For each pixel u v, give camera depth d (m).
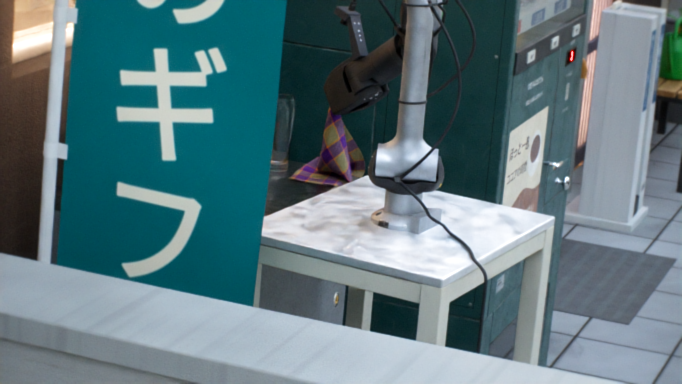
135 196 2.875
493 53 3.898
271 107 2.758
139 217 2.882
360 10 3.988
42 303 2.482
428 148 3.103
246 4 2.730
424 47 3.052
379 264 2.913
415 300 2.895
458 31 3.916
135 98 2.836
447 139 3.981
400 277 2.898
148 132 2.840
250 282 2.831
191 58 2.789
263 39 2.734
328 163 3.484
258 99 2.763
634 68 6.517
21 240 3.217
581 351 5.366
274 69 2.739
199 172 2.823
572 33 4.370
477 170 3.971
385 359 2.384
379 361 2.375
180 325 2.445
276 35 2.723
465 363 2.393
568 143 4.553
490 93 3.921
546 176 4.385
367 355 2.393
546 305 4.647
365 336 2.463
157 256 2.887
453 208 3.263
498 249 3.048
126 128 2.853
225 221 2.824
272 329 2.460
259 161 2.785
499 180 3.963
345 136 3.517
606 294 5.902
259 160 2.785
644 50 6.489
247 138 2.784
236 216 2.816
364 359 2.377
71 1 3.753
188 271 2.871
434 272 2.891
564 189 4.485
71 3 3.730
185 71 2.797
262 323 2.479
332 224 3.104
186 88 2.802
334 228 3.082
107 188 2.892
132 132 2.850
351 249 2.974
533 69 4.083
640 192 6.798
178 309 2.506
